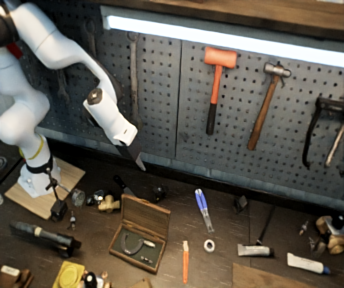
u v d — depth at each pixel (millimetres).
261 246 1049
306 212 1216
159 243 1058
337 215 1043
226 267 1013
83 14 964
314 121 924
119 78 1076
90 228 1097
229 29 689
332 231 1052
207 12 644
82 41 1026
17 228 1006
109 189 1252
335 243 1042
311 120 965
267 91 932
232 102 1007
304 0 776
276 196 1209
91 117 896
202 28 705
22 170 1190
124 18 743
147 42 962
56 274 953
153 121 1152
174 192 1264
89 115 897
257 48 712
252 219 1179
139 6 677
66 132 1328
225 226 1145
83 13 962
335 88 882
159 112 1118
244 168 1167
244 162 1149
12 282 914
